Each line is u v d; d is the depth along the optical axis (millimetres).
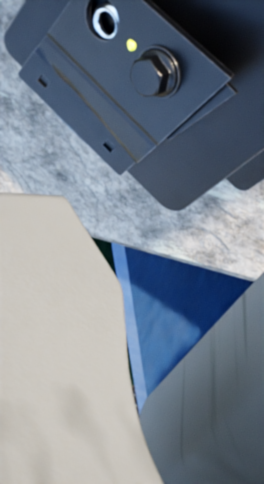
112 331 105
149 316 669
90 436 89
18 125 427
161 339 707
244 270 408
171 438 164
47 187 449
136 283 627
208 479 148
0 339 96
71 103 309
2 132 438
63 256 116
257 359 142
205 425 151
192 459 153
